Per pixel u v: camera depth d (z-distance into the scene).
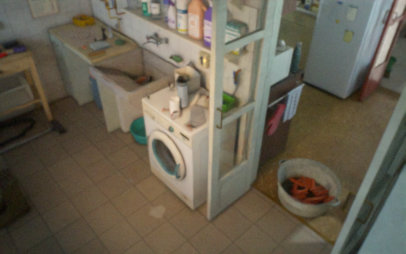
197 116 2.435
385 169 1.593
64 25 3.714
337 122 3.775
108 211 2.793
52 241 2.569
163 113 2.470
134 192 2.956
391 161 1.608
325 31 3.890
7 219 2.667
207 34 2.299
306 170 3.051
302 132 3.630
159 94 2.672
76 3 3.716
